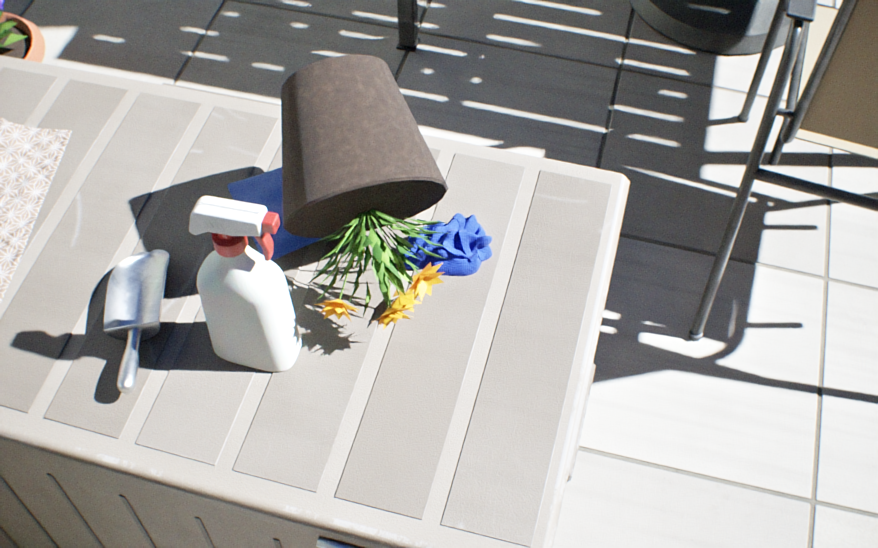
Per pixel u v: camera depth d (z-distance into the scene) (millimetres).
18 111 1444
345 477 1106
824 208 2104
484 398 1165
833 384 1851
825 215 2093
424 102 2285
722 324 1931
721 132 2233
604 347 1900
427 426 1143
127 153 1392
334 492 1098
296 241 1265
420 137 1158
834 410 1818
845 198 1612
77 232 1309
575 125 2243
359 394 1170
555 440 1133
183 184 1358
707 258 2025
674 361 1882
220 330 1137
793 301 1962
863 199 1606
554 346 1206
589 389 1357
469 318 1230
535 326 1223
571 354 1200
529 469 1112
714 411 1819
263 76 2337
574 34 2425
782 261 2021
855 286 1988
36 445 1137
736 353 1892
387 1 2498
